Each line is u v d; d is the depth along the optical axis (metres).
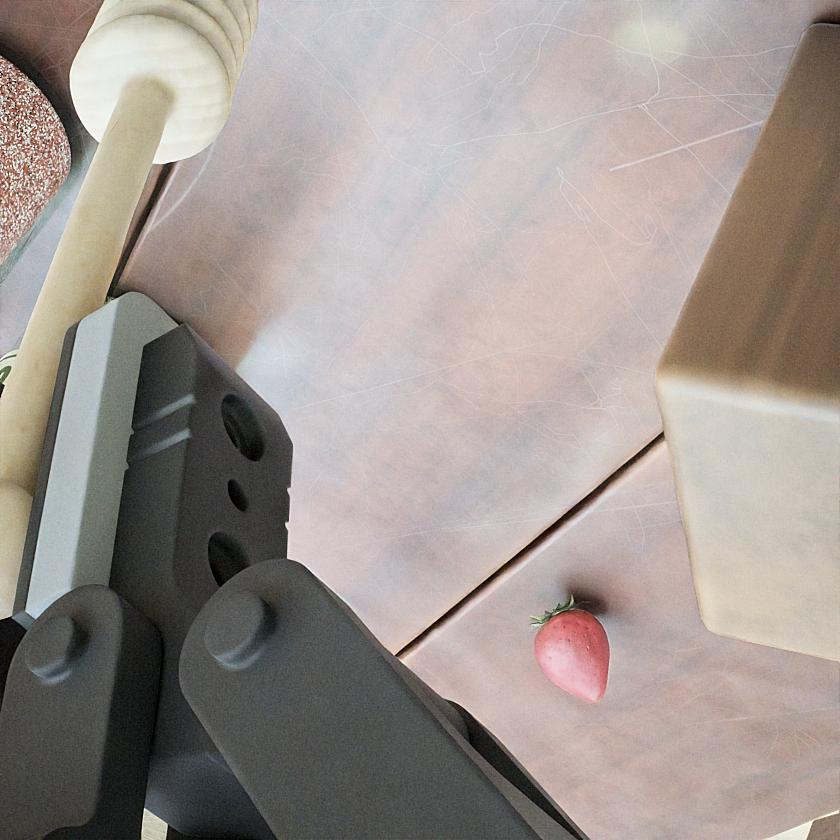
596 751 0.569
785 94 0.292
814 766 0.515
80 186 0.448
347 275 0.428
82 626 0.125
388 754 0.099
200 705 0.112
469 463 0.469
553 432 0.441
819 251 0.265
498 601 0.520
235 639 0.111
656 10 0.322
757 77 0.323
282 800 0.102
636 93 0.340
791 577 0.279
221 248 0.442
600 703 0.542
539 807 0.105
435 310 0.424
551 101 0.352
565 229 0.381
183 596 0.129
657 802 0.579
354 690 0.104
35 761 0.119
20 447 0.151
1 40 0.415
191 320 0.475
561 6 0.331
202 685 0.113
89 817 0.111
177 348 0.151
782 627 0.292
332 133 0.390
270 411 0.159
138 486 0.142
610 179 0.362
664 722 0.533
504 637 0.535
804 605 0.284
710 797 0.560
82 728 0.118
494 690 0.566
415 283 0.419
